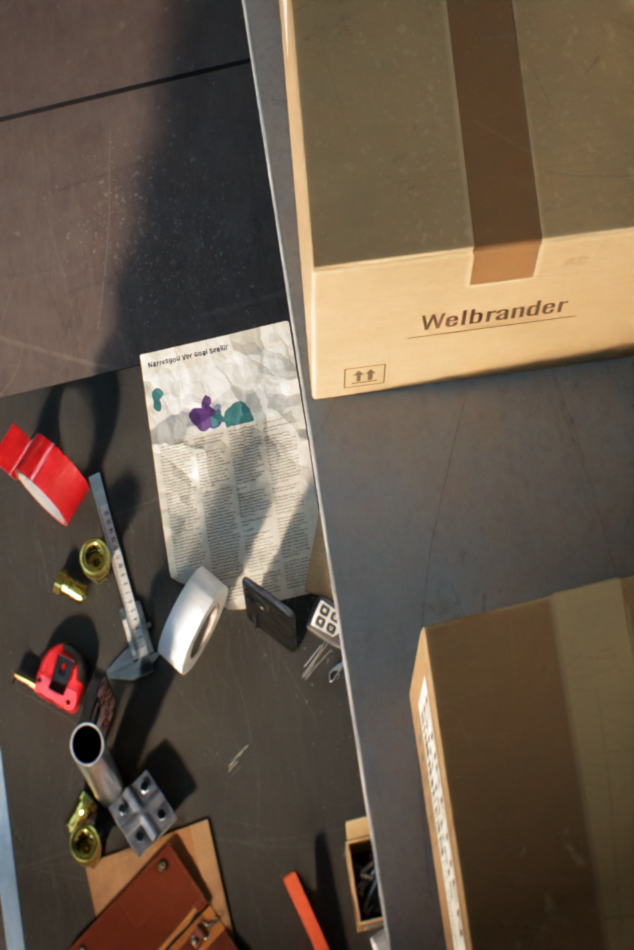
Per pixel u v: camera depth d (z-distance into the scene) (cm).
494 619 114.8
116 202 356.6
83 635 238.1
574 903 109.4
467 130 120.2
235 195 356.9
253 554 241.2
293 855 229.6
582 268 122.2
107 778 217.5
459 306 124.9
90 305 350.4
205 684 236.2
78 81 364.3
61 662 233.3
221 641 237.8
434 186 119.1
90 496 243.6
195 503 243.3
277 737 234.1
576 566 132.1
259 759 233.2
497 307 125.8
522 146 119.9
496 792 111.5
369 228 118.2
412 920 124.7
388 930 124.5
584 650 114.1
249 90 363.5
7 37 367.3
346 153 119.8
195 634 228.2
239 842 230.1
